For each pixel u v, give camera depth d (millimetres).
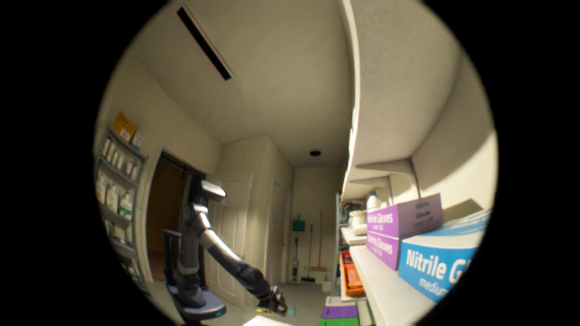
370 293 77
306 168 3107
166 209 1639
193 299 161
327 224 2379
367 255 230
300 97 1355
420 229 120
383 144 275
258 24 597
